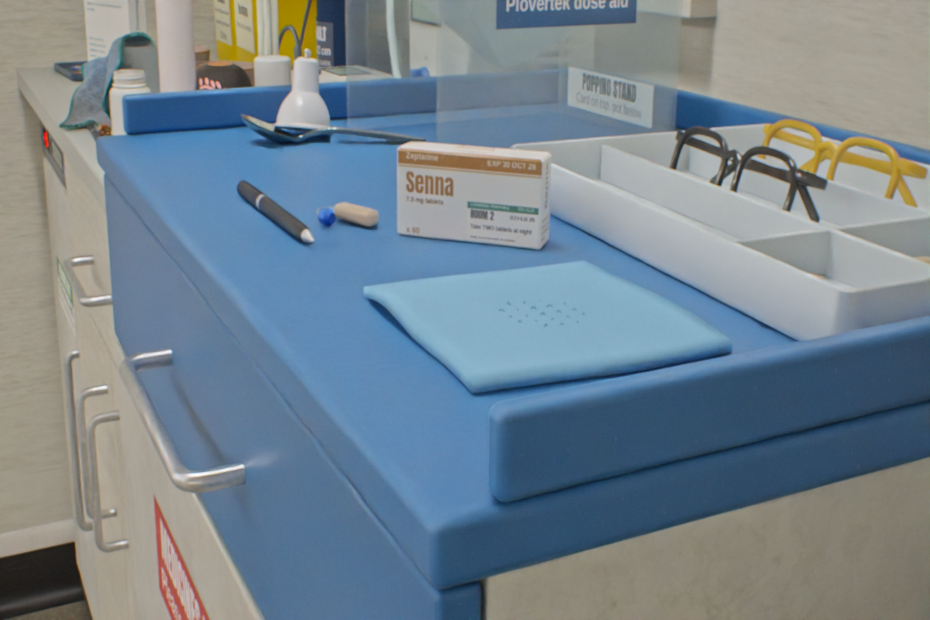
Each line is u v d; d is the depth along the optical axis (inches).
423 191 26.15
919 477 18.53
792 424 16.61
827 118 40.17
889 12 37.17
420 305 21.00
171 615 34.11
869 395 17.20
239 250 25.36
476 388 17.98
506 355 18.96
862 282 22.62
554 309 21.26
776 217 24.85
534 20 33.36
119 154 34.85
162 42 48.95
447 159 25.77
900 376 17.42
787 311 20.40
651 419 15.39
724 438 16.07
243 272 23.86
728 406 15.97
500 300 21.65
